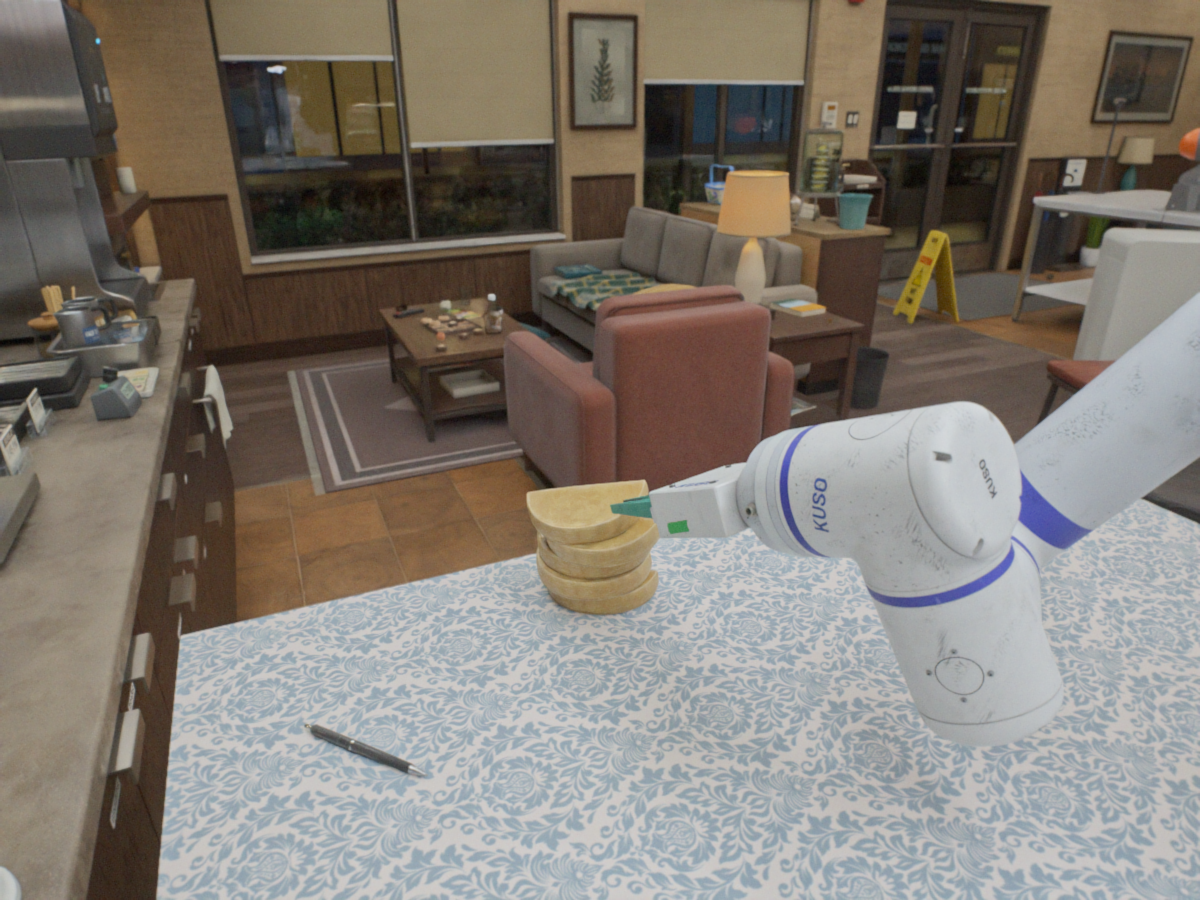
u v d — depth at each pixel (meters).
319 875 0.580
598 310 2.488
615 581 0.853
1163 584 0.920
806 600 0.901
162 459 1.301
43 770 0.645
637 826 0.619
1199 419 0.497
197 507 1.775
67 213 1.791
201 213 4.276
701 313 2.470
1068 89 6.583
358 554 2.650
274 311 4.632
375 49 4.400
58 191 1.768
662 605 0.895
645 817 0.627
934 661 0.503
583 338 4.424
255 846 0.603
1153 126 7.204
